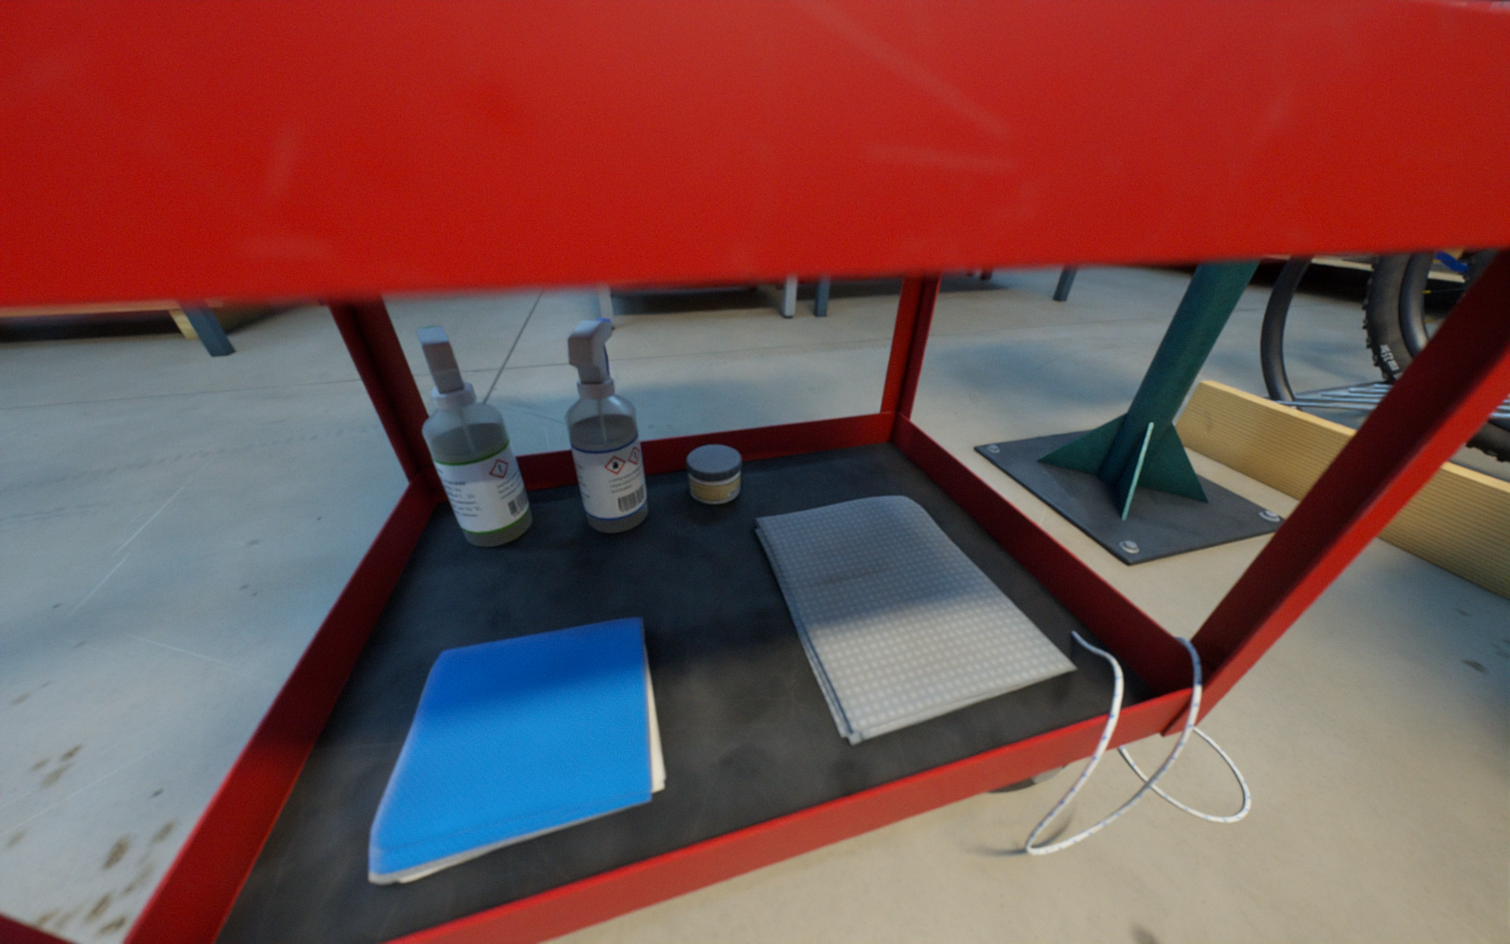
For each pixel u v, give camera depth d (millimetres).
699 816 288
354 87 67
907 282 574
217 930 244
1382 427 237
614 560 477
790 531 498
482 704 332
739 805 293
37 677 504
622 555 483
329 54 65
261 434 967
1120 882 365
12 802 405
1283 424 805
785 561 461
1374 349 954
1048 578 448
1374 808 410
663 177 83
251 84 64
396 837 266
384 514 747
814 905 353
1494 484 616
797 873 369
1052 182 102
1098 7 87
